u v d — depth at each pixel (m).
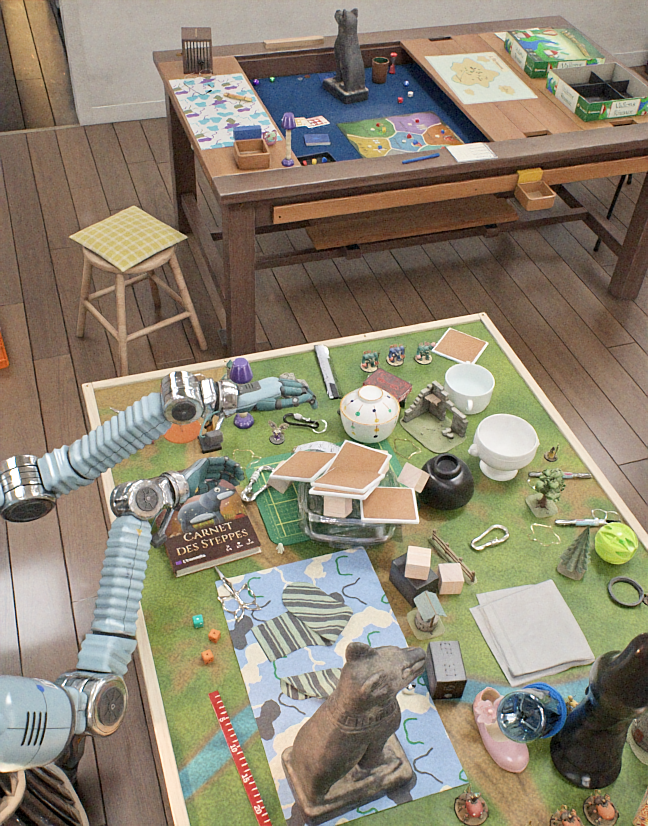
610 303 3.708
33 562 2.671
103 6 4.252
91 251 3.041
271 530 1.649
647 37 5.325
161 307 3.567
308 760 1.209
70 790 1.898
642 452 3.101
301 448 1.779
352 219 3.572
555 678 1.461
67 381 3.238
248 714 1.395
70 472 1.495
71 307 3.544
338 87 3.440
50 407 3.140
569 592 1.582
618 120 3.218
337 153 3.153
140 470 1.745
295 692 1.416
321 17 4.621
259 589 1.556
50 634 2.501
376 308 3.619
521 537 1.666
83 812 1.867
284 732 1.373
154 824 2.146
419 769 1.340
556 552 1.644
